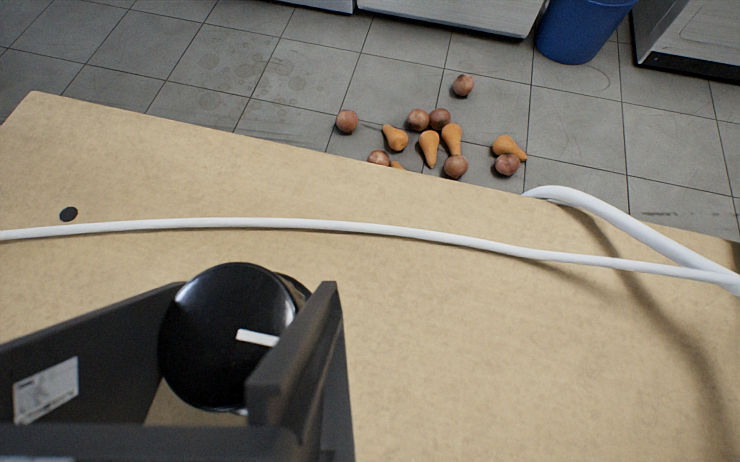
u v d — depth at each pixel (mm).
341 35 1506
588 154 1272
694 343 164
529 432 148
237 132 1288
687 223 1164
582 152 1275
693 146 1293
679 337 165
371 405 151
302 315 82
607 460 144
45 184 193
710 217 1174
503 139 1208
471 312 168
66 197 190
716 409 153
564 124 1326
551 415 151
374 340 162
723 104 1379
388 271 176
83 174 196
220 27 1515
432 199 193
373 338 163
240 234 183
